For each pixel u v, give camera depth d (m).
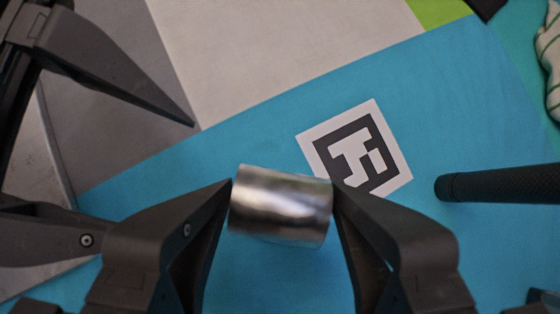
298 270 0.210
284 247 0.212
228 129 0.221
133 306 0.060
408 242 0.069
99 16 0.226
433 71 0.245
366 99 0.234
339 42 0.239
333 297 0.209
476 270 0.221
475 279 0.220
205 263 0.107
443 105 0.240
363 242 0.112
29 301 0.057
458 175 0.201
